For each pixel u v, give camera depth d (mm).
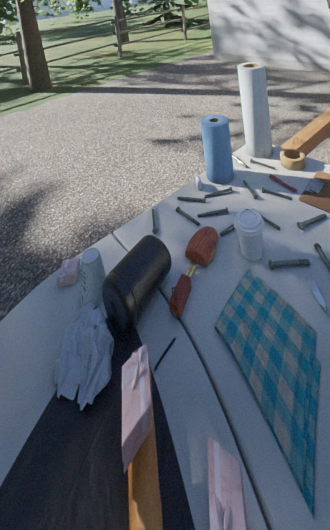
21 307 887
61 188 2611
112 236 1066
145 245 866
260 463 653
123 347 760
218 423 674
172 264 923
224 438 665
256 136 1434
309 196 1137
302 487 641
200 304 806
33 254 1934
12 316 876
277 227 1002
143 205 2274
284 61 5402
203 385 702
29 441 717
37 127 4062
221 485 620
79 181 2689
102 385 718
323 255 887
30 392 758
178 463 657
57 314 846
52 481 683
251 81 1408
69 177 2771
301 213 1062
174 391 701
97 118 4116
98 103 4723
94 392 716
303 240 953
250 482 647
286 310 782
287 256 906
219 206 1154
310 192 1158
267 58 5668
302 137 1808
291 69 5285
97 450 683
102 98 4943
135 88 5255
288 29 5246
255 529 628
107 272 925
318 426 677
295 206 1100
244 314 776
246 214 935
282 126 3252
